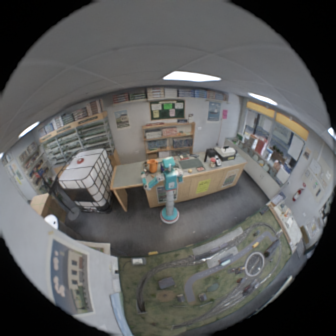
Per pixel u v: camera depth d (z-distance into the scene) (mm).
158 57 376
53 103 636
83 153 2276
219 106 3009
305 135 807
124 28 100
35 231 161
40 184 2108
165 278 674
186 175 1843
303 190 950
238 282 441
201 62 416
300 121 865
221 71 515
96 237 1705
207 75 773
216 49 211
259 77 317
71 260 293
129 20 71
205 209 2216
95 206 2005
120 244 1655
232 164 1998
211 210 2172
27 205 169
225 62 322
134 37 159
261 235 829
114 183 1765
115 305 274
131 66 483
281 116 1549
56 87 307
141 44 216
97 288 309
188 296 484
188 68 600
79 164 1894
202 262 808
